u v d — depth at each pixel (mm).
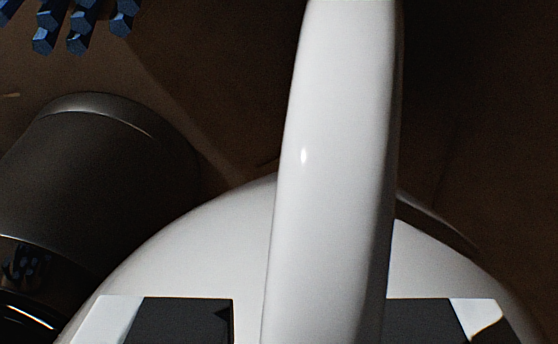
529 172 384
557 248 410
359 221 74
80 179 359
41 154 370
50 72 402
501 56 348
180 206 394
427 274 146
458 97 365
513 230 408
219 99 392
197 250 151
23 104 419
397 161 78
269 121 395
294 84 82
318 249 74
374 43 83
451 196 402
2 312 313
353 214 75
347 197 75
